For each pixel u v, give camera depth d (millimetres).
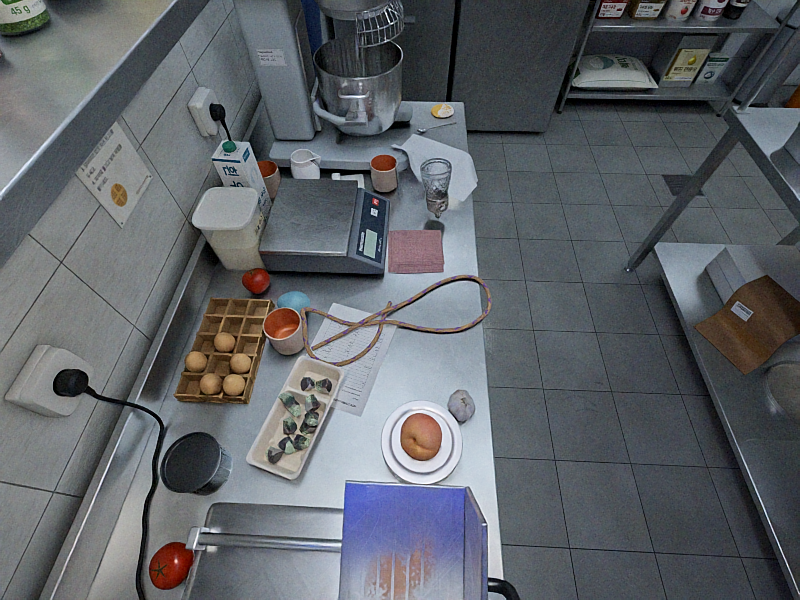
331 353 873
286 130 1190
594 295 2017
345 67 1211
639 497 1497
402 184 1187
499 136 2783
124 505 708
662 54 2788
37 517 586
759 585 1343
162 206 852
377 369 850
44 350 569
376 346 882
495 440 1618
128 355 765
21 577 565
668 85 2835
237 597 583
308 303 902
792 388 1507
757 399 1502
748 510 1469
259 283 926
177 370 854
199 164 992
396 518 543
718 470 1548
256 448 732
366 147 1209
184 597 587
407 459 703
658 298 2004
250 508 650
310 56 1124
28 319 562
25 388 537
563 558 1390
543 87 2484
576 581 1353
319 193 1023
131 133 753
